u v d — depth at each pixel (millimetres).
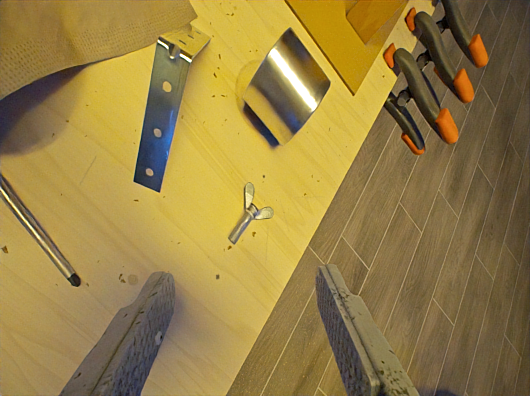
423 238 1078
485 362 1142
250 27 269
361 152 997
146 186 210
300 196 269
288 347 789
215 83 246
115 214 202
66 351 181
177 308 211
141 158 198
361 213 962
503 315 1233
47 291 180
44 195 186
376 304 941
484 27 1471
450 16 395
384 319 948
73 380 77
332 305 111
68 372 180
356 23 315
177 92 176
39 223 183
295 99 205
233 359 224
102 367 80
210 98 243
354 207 952
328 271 129
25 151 184
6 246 175
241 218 235
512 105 1495
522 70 1593
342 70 307
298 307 818
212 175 235
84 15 194
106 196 201
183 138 229
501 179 1362
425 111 351
